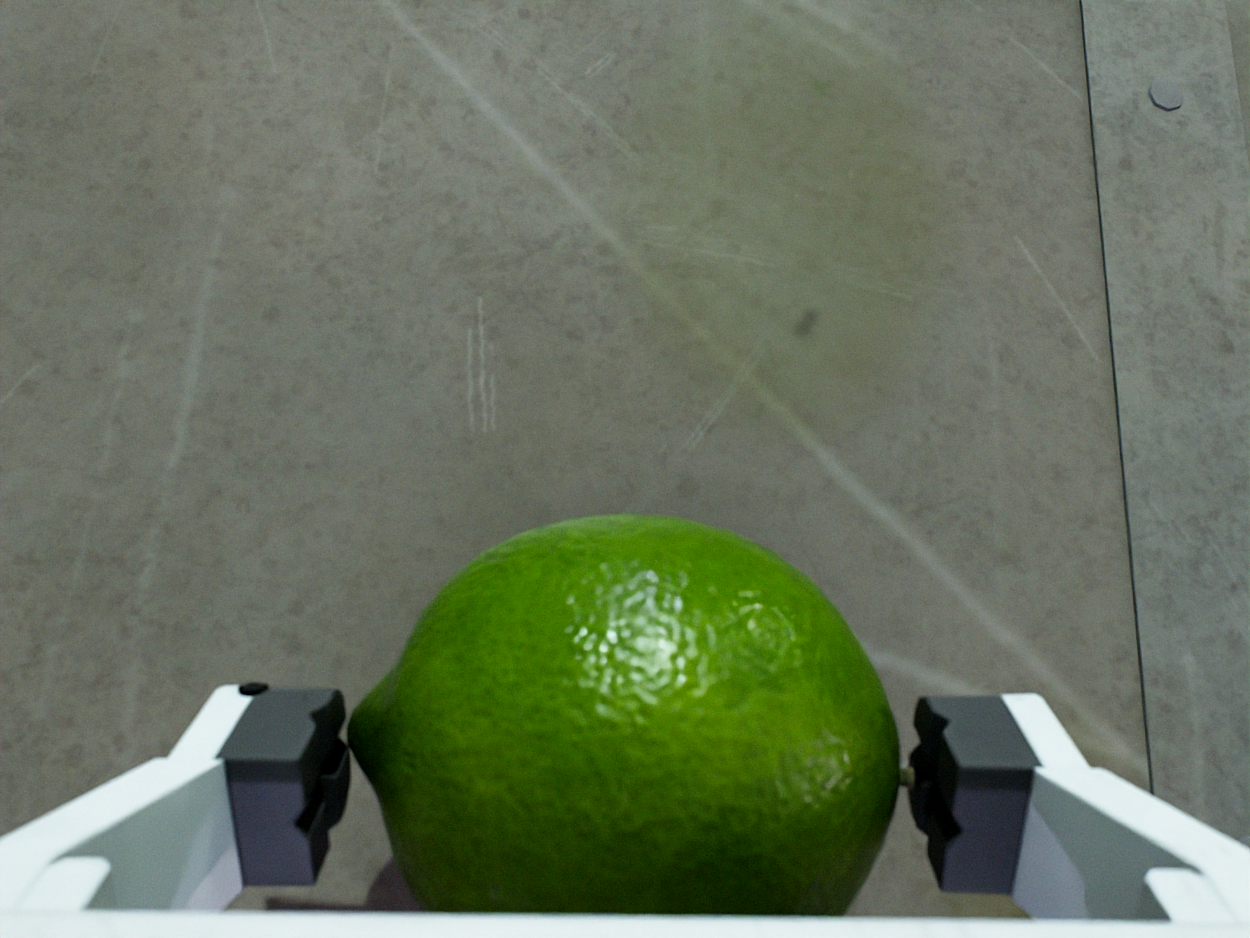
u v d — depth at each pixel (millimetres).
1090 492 180
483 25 197
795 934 79
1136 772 166
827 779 108
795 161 195
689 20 202
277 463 168
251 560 163
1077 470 181
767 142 195
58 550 161
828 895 110
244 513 166
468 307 180
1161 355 189
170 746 154
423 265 181
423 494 169
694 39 201
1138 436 183
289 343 175
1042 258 193
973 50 206
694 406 178
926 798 126
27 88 185
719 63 200
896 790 120
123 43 189
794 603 117
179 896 110
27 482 164
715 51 201
